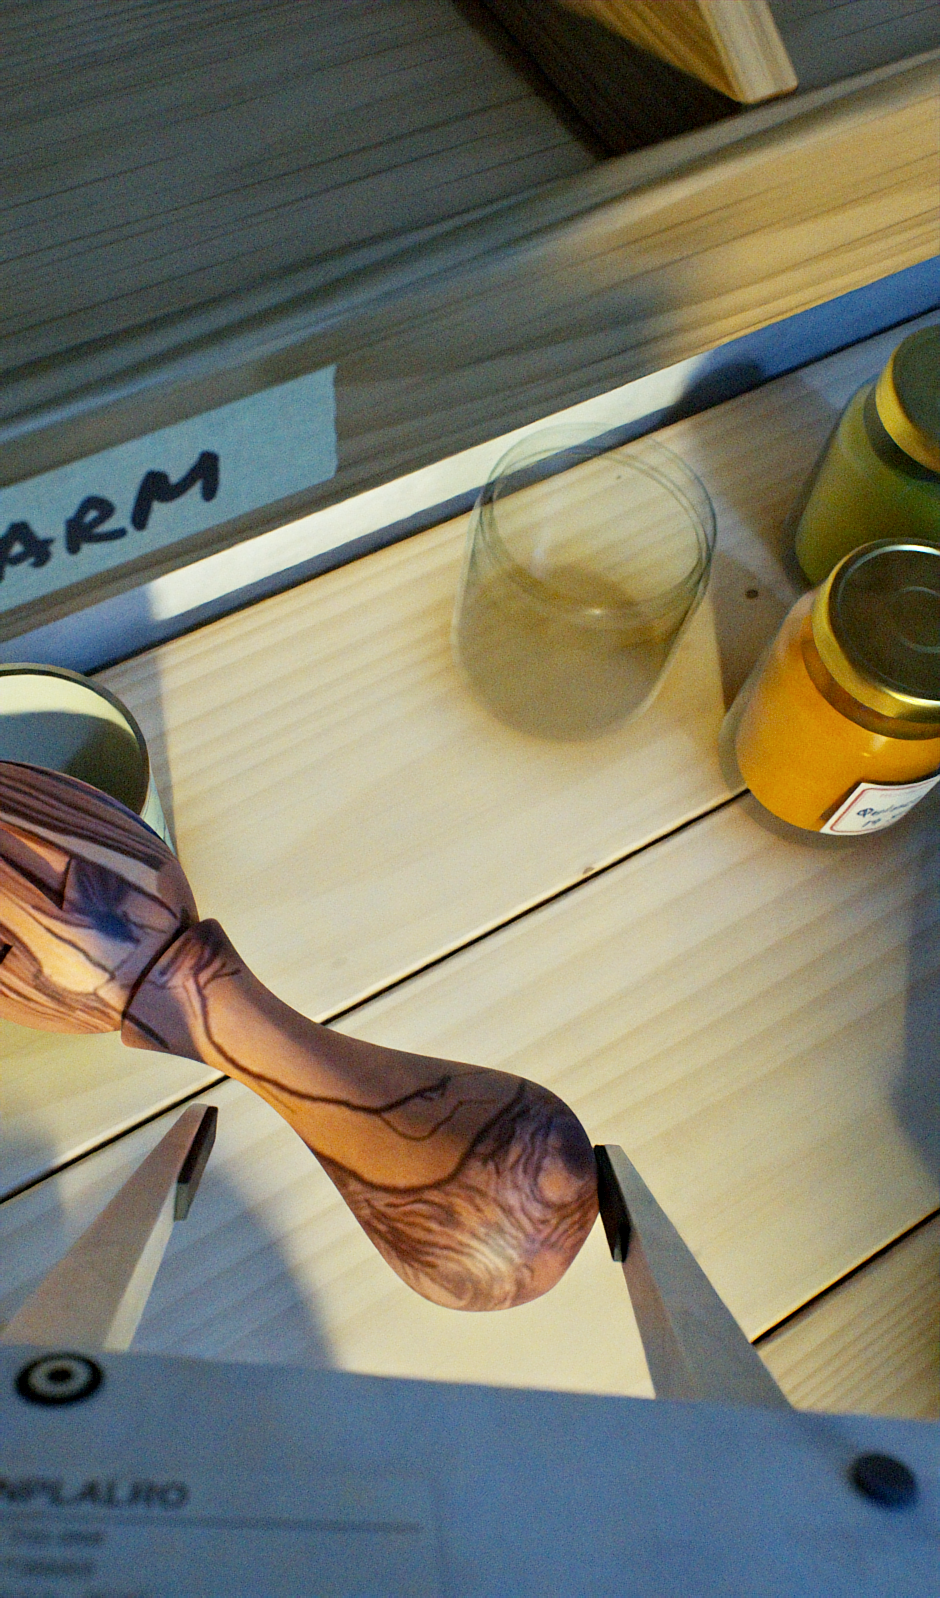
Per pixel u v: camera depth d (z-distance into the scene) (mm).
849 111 202
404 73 238
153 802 380
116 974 235
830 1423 133
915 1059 450
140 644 499
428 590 505
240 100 231
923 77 207
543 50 237
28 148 220
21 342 204
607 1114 430
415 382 194
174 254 214
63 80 228
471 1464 120
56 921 229
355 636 493
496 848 464
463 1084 230
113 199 218
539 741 484
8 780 241
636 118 224
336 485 206
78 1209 400
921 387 441
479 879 459
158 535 191
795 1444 129
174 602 488
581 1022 442
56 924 229
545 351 206
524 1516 114
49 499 172
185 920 245
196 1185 222
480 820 468
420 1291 227
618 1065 437
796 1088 441
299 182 224
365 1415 125
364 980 439
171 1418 121
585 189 188
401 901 452
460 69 240
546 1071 434
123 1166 407
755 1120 435
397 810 466
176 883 246
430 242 181
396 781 470
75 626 467
